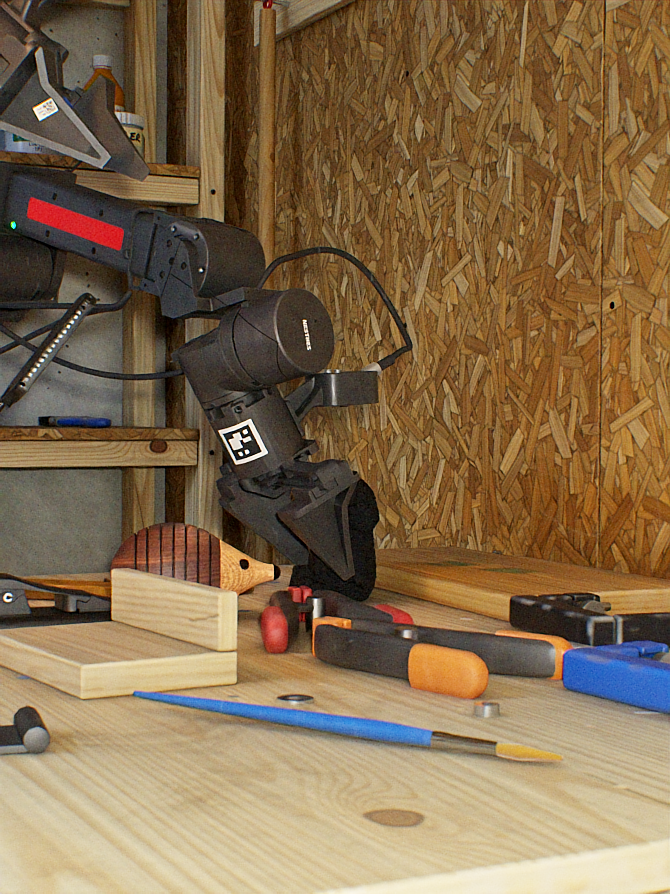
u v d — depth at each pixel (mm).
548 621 975
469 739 644
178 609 841
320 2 1963
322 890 462
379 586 1246
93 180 2118
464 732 691
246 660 886
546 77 1539
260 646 939
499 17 1617
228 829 528
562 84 1514
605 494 1453
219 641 802
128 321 2480
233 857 495
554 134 1526
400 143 1814
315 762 630
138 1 2443
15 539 2443
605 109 1450
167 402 2540
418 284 1776
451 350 1709
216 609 803
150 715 724
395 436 1828
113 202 1169
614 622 929
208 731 689
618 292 1433
